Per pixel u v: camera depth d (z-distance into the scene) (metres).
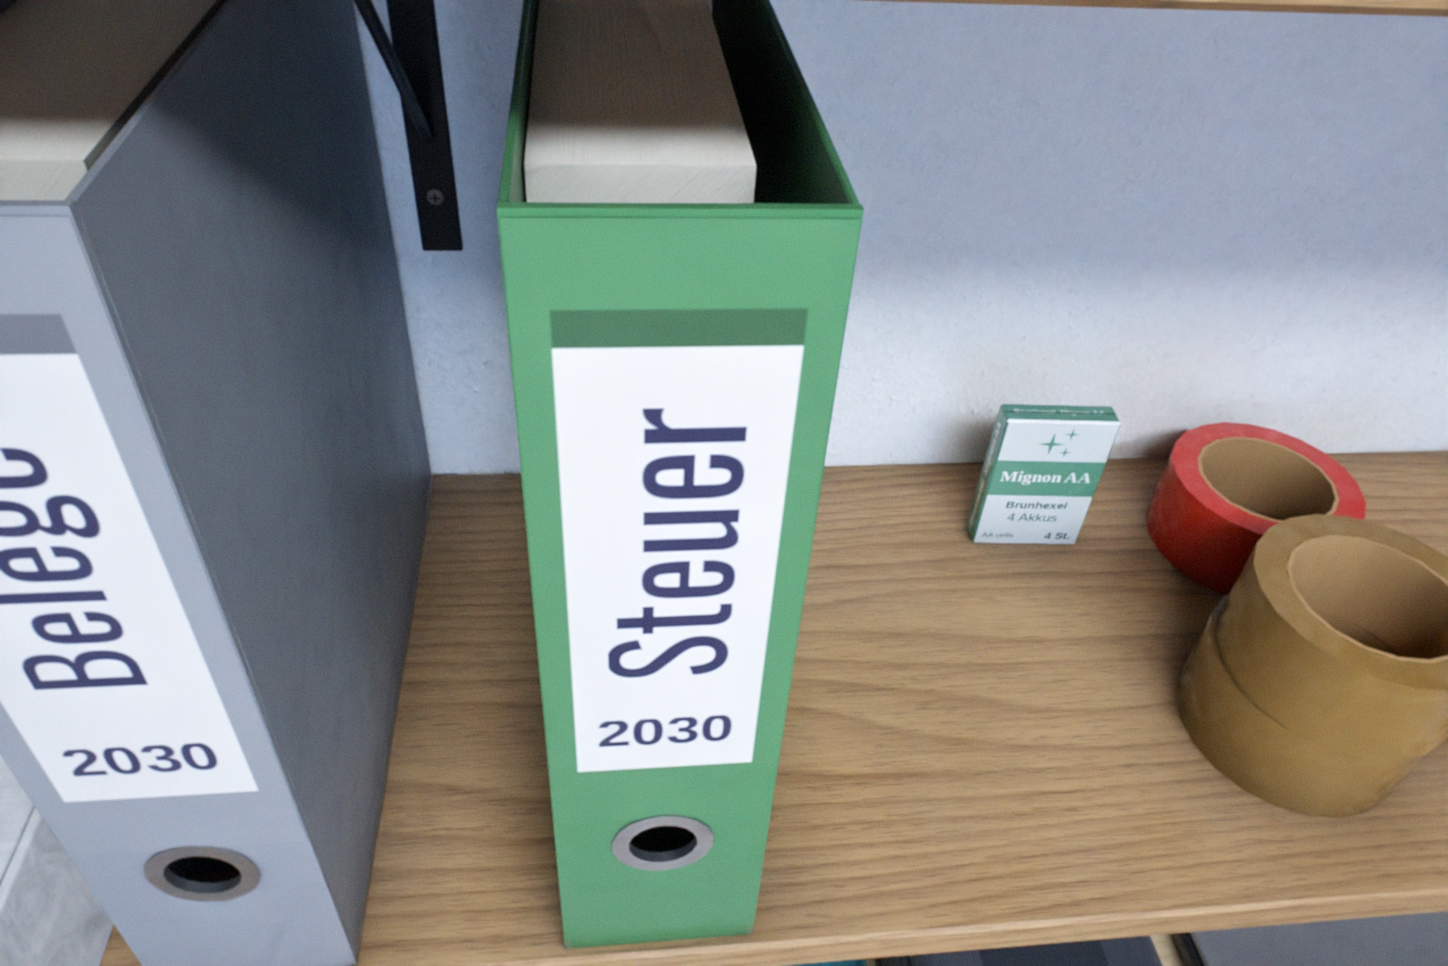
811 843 0.456
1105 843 0.464
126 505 0.247
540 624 0.289
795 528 0.276
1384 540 0.484
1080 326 0.607
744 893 0.401
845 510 0.622
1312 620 0.442
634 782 0.344
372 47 0.466
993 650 0.546
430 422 0.603
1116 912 0.440
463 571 0.567
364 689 0.431
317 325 0.374
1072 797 0.481
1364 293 0.613
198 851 0.343
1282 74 0.519
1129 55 0.505
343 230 0.416
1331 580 0.501
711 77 0.300
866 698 0.518
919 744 0.499
